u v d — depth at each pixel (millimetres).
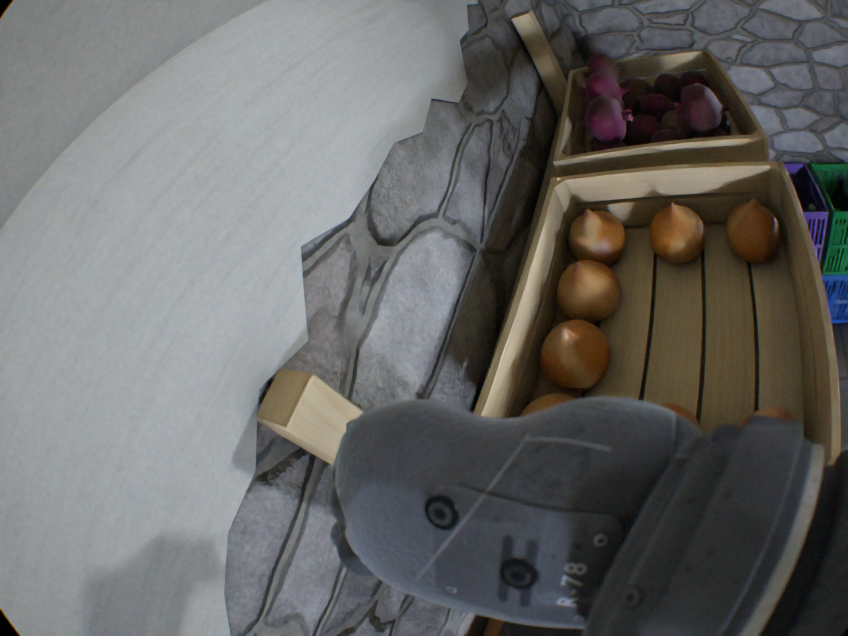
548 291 437
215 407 226
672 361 349
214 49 211
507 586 70
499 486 74
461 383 450
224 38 216
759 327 309
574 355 355
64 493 134
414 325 387
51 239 140
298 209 281
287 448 269
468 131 480
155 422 191
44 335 137
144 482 179
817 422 190
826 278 1003
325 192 302
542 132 701
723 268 370
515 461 74
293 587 256
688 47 924
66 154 141
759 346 299
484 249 499
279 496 259
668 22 886
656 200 424
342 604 292
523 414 349
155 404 193
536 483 70
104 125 158
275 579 244
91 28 108
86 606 120
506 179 559
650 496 55
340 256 316
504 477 74
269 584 239
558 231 466
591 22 1017
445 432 86
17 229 120
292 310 277
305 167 285
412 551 85
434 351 411
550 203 449
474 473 78
